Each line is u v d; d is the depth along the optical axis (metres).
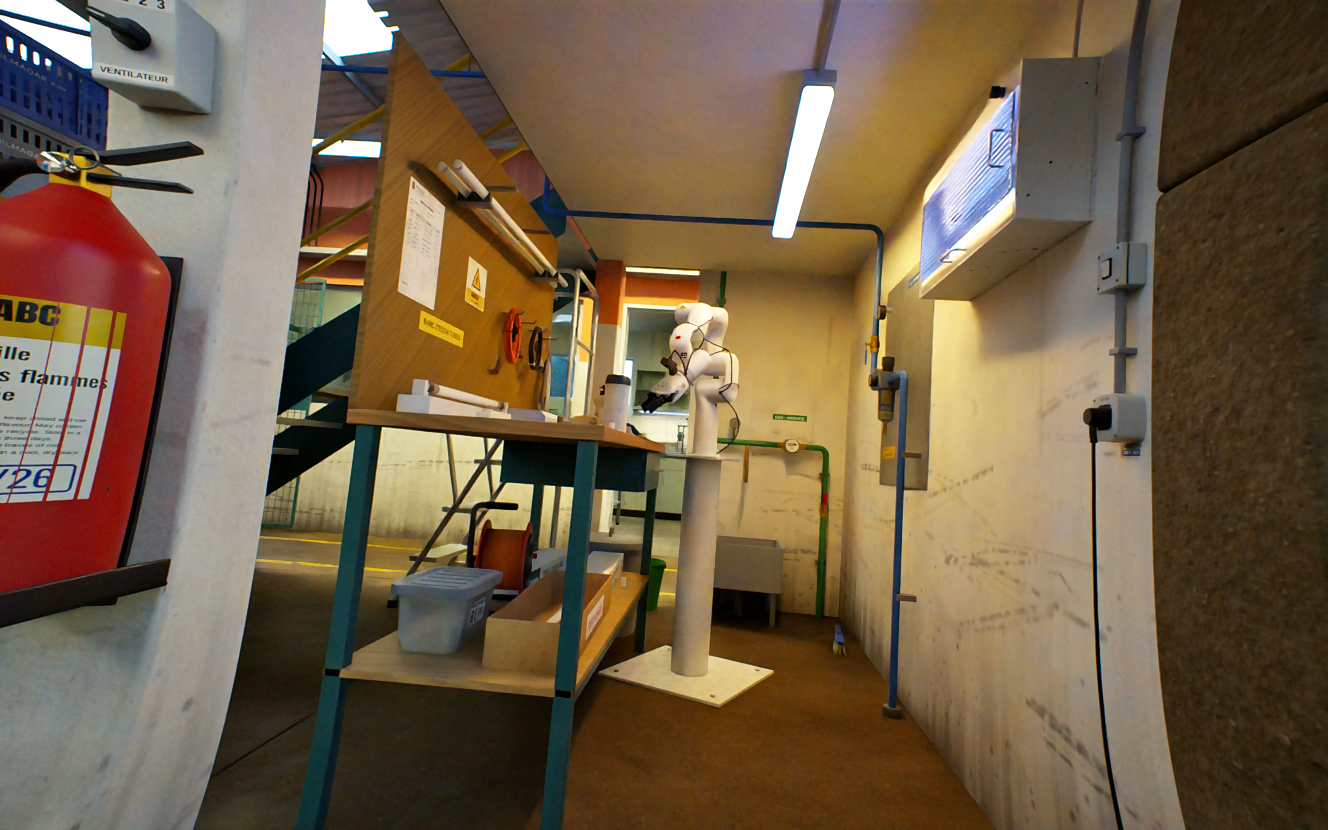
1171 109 1.120
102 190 0.865
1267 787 0.909
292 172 1.078
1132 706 1.194
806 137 2.290
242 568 1.030
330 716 1.497
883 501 3.021
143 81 0.924
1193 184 1.046
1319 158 0.876
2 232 0.780
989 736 1.750
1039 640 1.512
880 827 1.648
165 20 0.931
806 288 4.161
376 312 1.619
